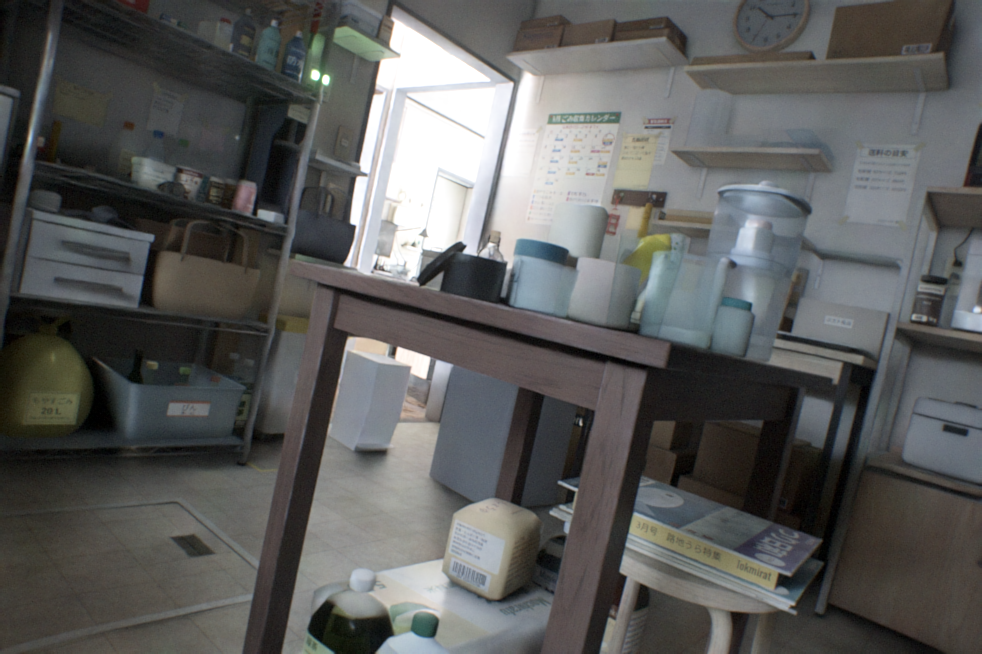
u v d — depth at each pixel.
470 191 9.794
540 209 3.253
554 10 3.332
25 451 1.801
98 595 1.194
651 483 0.977
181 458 2.058
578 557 0.630
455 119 6.223
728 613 0.735
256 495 1.889
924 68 2.076
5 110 1.460
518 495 1.385
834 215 2.389
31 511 1.454
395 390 2.604
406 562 1.659
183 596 1.266
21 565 1.234
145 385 1.857
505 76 3.339
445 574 1.126
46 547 1.319
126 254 1.711
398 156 5.852
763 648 0.872
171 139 2.185
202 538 1.538
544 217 3.232
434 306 0.749
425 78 3.938
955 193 1.774
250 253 2.434
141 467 1.899
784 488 2.001
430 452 2.814
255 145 2.350
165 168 1.948
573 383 0.669
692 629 1.629
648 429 0.633
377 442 2.636
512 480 1.368
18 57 1.818
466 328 0.771
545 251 0.799
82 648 1.037
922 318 1.827
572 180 3.148
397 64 4.098
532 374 0.703
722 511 0.901
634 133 2.960
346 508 1.942
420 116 5.954
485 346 0.750
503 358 0.731
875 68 2.152
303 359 0.952
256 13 2.315
